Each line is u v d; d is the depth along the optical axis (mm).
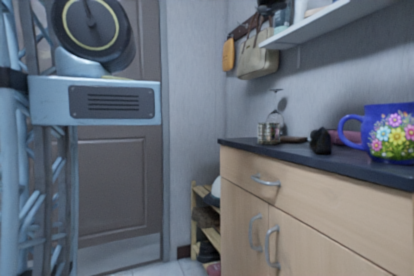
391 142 528
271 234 819
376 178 490
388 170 488
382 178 481
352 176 533
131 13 1615
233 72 1751
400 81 788
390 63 812
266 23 1384
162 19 1667
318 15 862
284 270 770
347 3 778
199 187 1747
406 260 472
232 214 1076
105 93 448
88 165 1584
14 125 392
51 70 573
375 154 556
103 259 1653
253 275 938
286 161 733
